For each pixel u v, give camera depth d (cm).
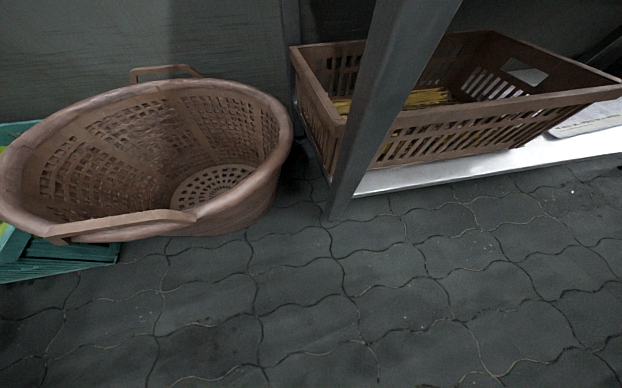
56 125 41.7
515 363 42.3
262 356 43.8
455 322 46.7
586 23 64.3
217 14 45.6
